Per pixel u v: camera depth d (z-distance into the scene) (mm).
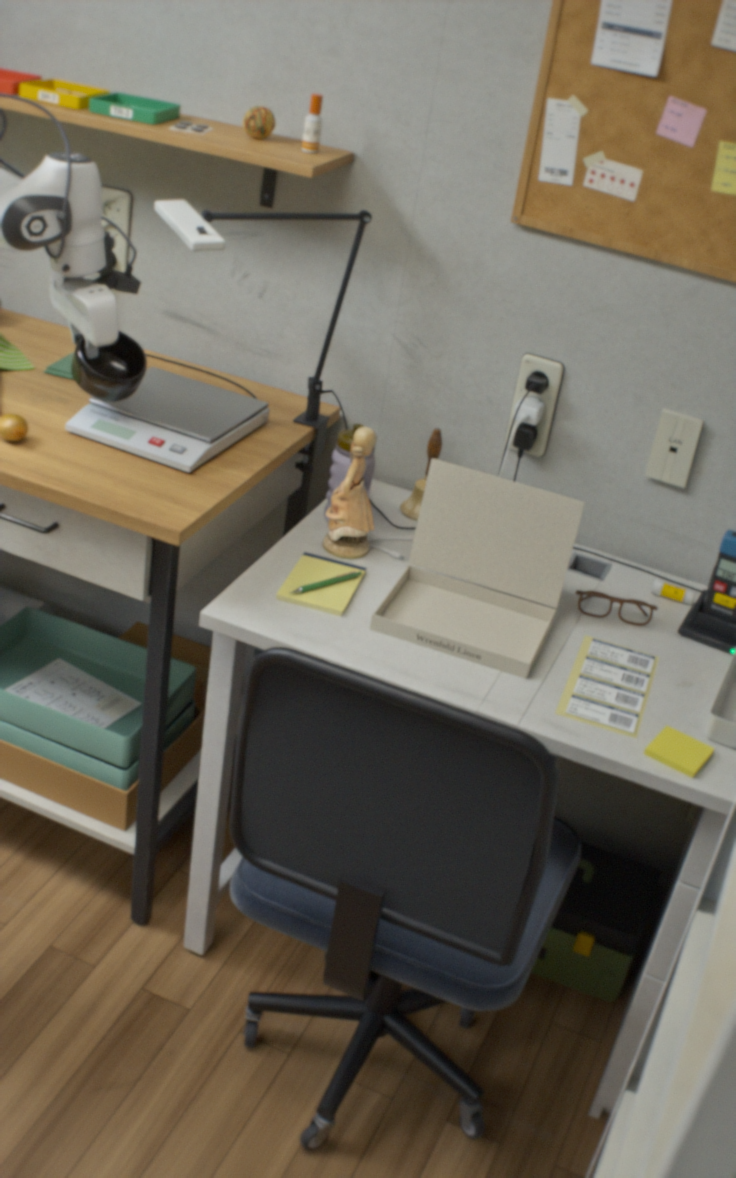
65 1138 1997
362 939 1758
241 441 2228
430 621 2051
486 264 2212
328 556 2184
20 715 2362
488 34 2045
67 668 2549
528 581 2086
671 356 2157
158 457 2103
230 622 1973
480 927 1726
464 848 1668
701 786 1791
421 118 2146
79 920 2400
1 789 2404
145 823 2285
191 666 2504
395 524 2314
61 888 2462
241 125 2271
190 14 2217
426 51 2094
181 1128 2048
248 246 2367
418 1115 2137
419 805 1662
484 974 1817
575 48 1993
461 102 2109
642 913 2380
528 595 2093
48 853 2537
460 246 2216
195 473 2103
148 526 1955
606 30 1963
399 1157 2061
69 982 2270
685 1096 863
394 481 2458
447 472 2076
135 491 2023
